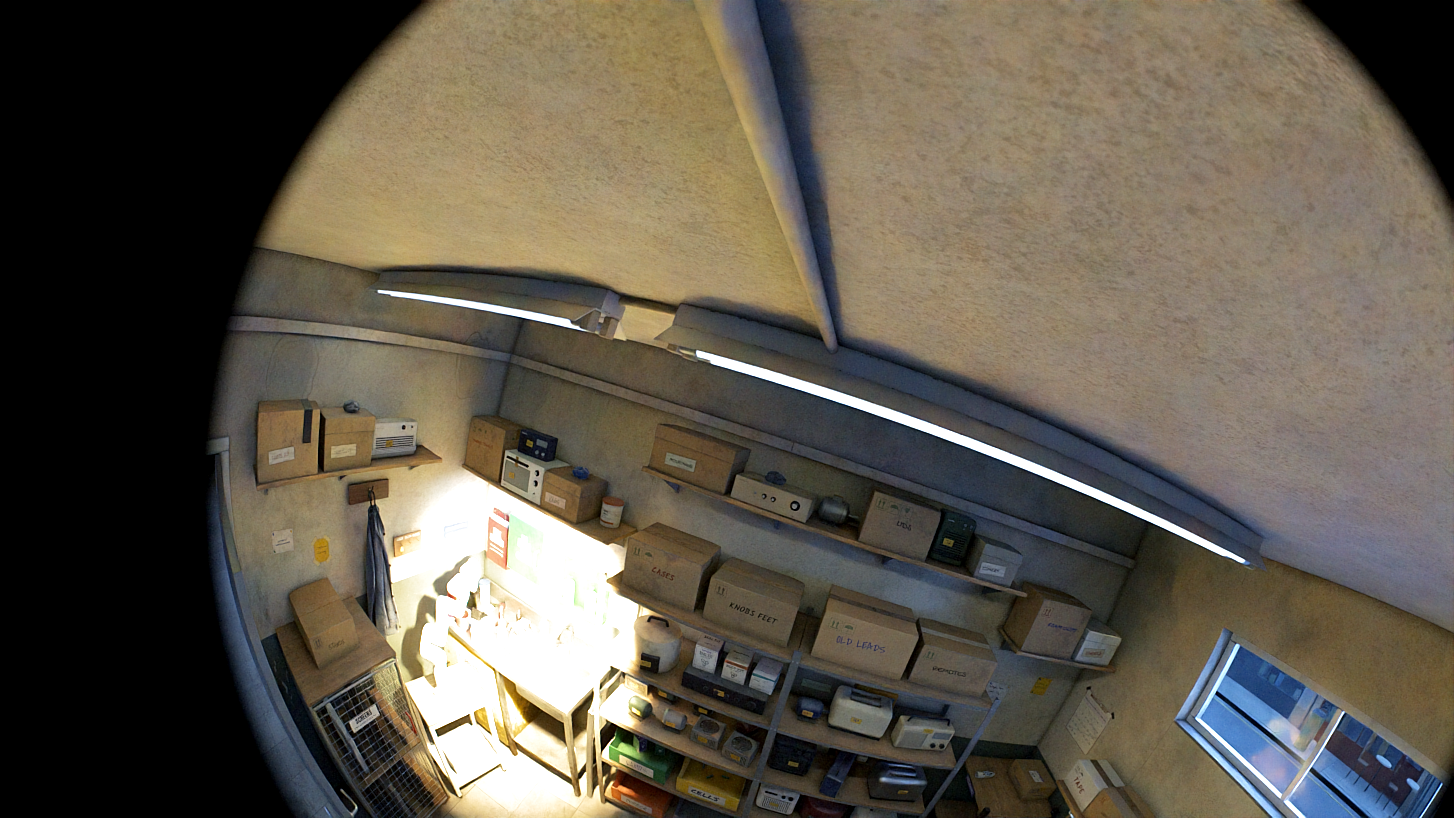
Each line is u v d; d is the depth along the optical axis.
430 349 1.116
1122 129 0.083
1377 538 0.217
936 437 1.863
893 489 1.892
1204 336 0.184
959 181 0.160
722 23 0.061
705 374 1.815
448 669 1.311
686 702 1.959
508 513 1.891
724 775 1.911
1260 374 0.176
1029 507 1.909
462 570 1.545
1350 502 0.217
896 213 0.211
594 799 1.671
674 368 1.808
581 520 1.667
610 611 1.967
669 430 1.590
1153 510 0.651
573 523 1.625
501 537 1.853
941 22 0.065
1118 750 1.456
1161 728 1.271
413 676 1.185
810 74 0.104
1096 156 0.104
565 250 0.407
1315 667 0.643
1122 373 0.315
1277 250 0.083
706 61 0.095
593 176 0.204
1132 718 1.480
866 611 1.670
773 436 1.827
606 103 0.117
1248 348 0.162
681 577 1.544
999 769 1.974
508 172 0.175
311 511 0.490
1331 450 0.179
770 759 1.701
